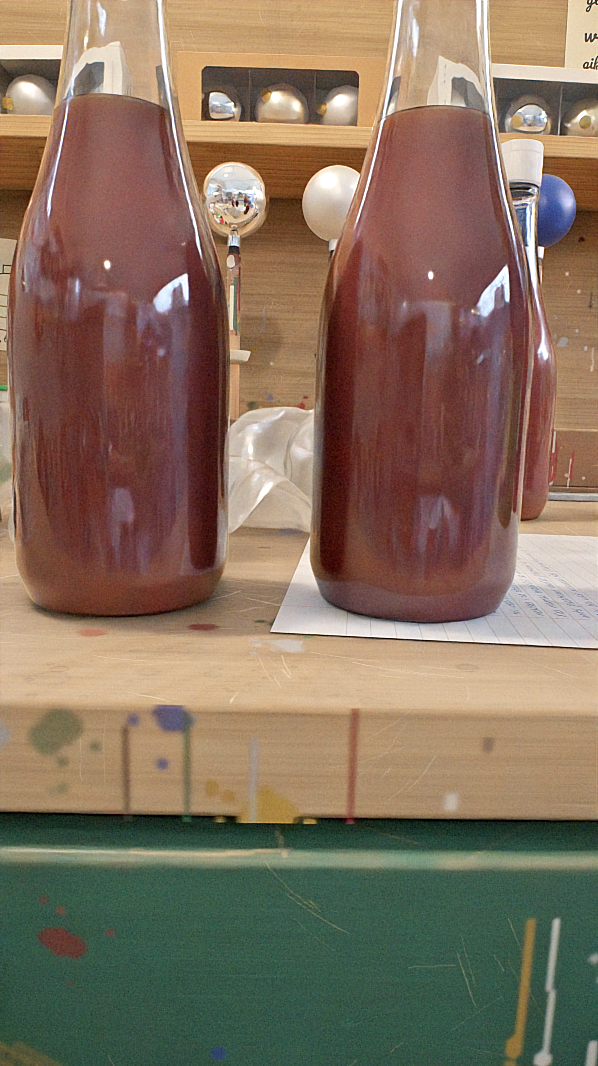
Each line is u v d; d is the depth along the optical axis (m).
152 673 0.172
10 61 0.709
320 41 0.792
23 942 0.157
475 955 0.160
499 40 0.795
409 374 0.199
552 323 0.852
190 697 0.158
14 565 0.286
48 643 0.192
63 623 0.210
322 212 0.572
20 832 0.161
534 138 0.661
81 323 0.194
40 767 0.158
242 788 0.160
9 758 0.158
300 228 0.827
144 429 0.202
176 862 0.155
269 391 0.860
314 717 0.158
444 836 0.165
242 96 0.755
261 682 0.168
